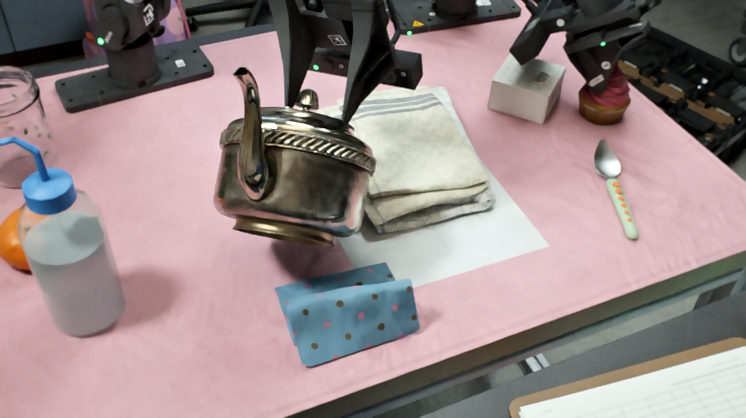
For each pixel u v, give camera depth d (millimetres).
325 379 728
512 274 829
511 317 787
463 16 1188
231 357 743
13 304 781
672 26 2868
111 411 697
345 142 709
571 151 981
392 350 754
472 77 1094
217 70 1089
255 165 665
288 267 827
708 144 2119
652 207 911
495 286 816
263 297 797
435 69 1106
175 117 1009
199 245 847
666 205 914
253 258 835
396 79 800
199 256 835
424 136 954
